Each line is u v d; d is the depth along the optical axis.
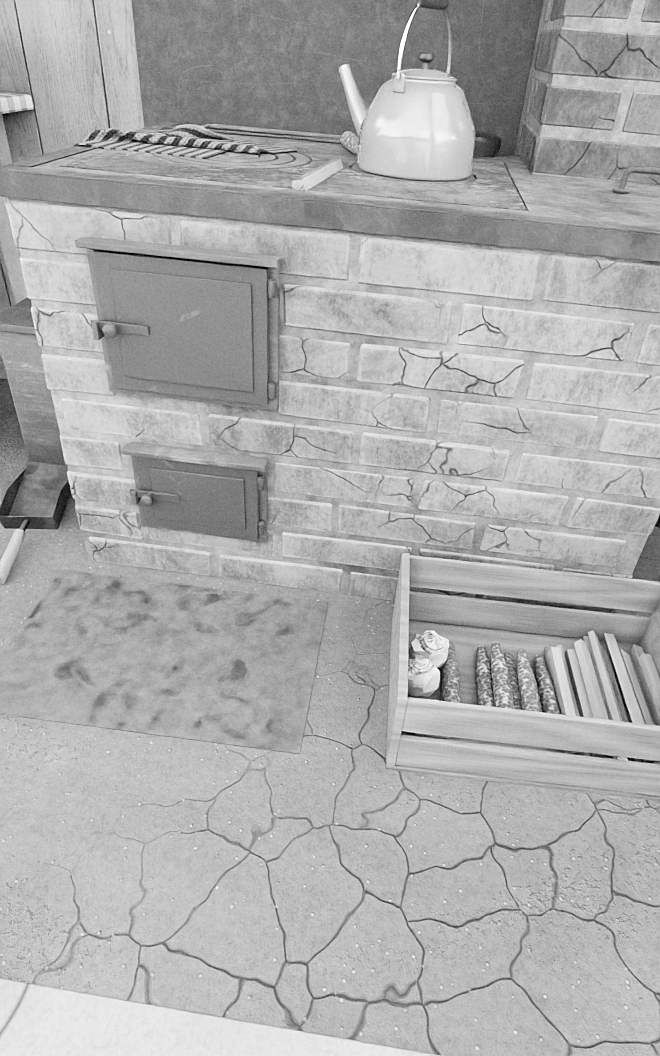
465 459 1.085
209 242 0.932
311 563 1.266
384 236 0.901
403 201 0.914
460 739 1.039
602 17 1.052
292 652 1.170
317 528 1.210
